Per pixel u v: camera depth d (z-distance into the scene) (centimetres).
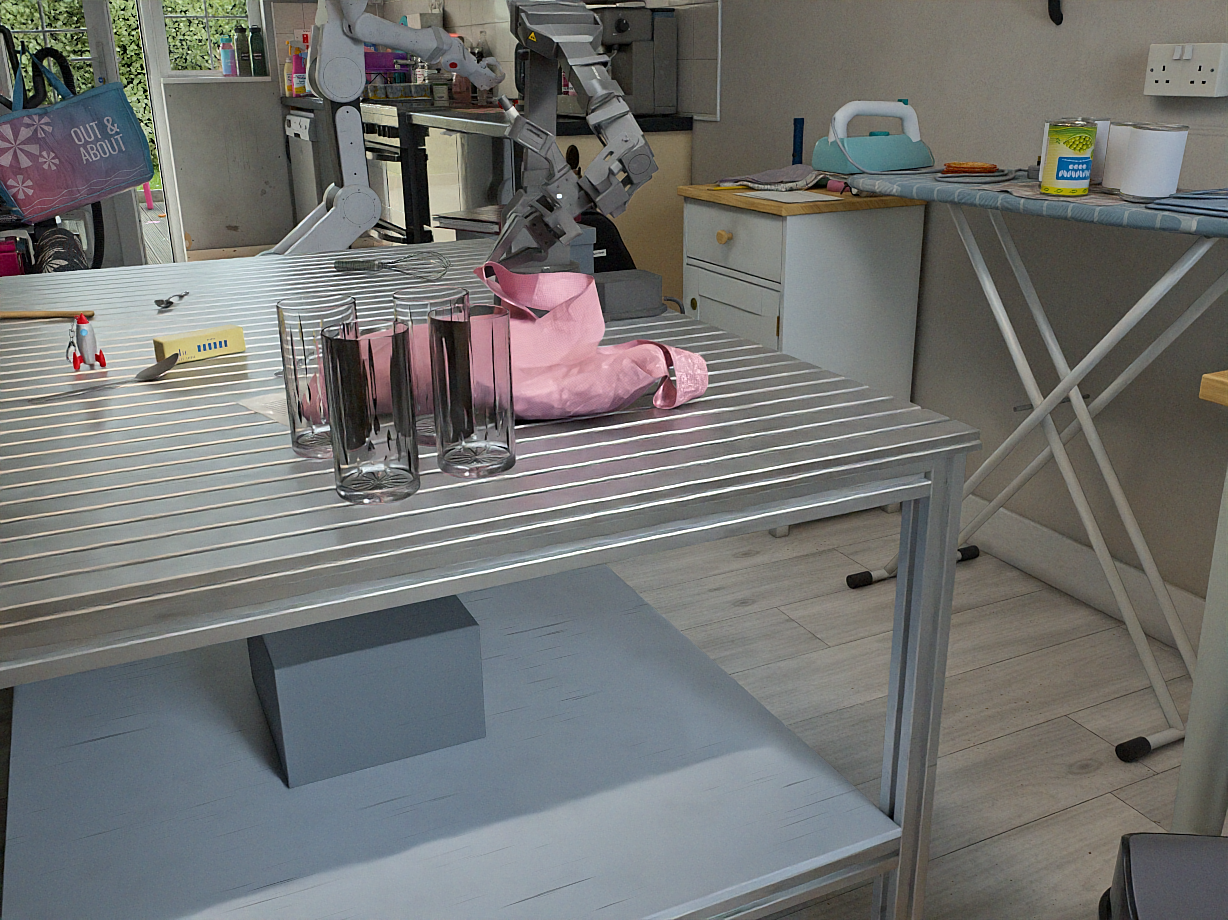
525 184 159.3
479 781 141.9
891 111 233.5
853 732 193.0
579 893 122.6
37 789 141.5
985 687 206.1
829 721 196.3
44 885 124.9
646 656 171.1
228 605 89.5
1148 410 216.8
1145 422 217.8
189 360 148.4
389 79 595.1
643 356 123.5
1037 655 216.8
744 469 107.3
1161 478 216.6
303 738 139.6
